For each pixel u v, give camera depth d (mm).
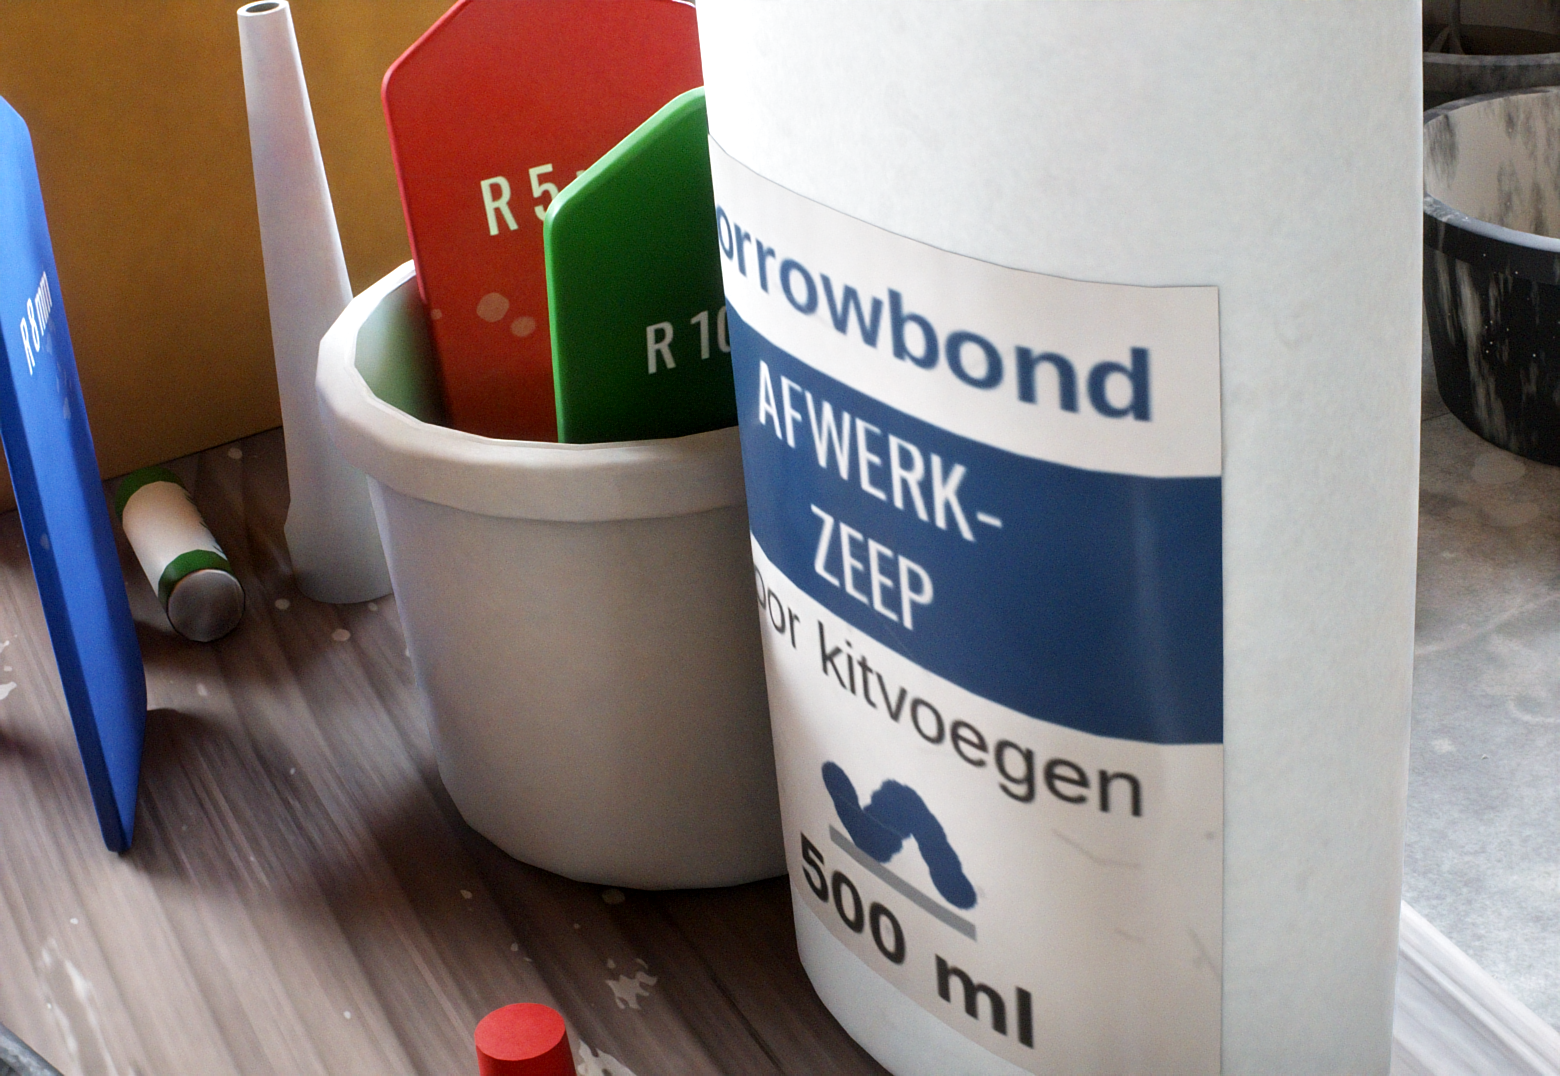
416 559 364
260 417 529
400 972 366
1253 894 282
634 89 395
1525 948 1755
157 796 412
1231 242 245
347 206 520
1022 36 242
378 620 457
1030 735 281
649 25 394
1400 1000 340
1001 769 287
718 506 337
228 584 452
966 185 255
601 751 362
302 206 434
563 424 341
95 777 388
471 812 388
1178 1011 289
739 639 353
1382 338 260
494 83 386
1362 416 262
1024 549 270
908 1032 324
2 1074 268
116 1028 358
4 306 356
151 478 483
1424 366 2589
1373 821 288
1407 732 291
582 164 395
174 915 382
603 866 374
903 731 299
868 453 284
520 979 363
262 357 524
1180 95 238
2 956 376
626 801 366
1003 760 286
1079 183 246
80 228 494
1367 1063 307
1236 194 243
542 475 335
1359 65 244
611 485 334
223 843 399
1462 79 2594
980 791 291
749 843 370
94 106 486
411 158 384
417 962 368
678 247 333
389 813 403
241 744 424
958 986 309
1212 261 246
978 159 252
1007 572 273
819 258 279
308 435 452
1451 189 2543
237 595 454
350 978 366
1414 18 250
